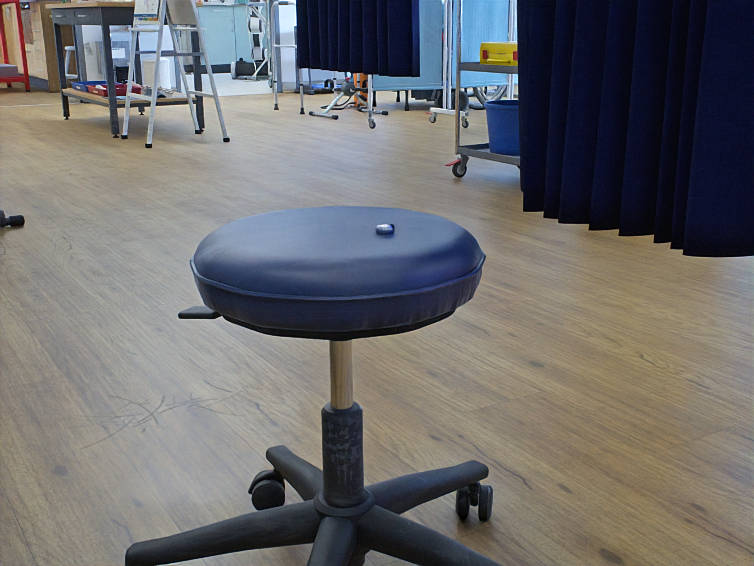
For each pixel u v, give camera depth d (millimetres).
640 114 1085
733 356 1941
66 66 8745
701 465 1476
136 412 1694
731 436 1576
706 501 1368
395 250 922
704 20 985
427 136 5547
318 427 1623
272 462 1318
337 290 871
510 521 1317
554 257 2746
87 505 1373
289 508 1108
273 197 3709
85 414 1688
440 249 937
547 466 1475
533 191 1268
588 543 1261
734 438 1569
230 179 4132
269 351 1995
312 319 881
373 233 984
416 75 4149
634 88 1077
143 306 2317
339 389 1059
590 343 2025
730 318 2182
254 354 1978
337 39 4627
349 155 4817
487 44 3922
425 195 3719
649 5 1050
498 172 4246
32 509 1365
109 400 1749
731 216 1017
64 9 6126
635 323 2153
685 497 1379
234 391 1783
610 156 1137
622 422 1632
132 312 2271
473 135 5570
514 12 6155
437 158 4685
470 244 987
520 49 1317
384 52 4246
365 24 4312
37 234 3105
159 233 3104
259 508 1335
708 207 1015
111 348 2024
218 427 1628
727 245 1026
